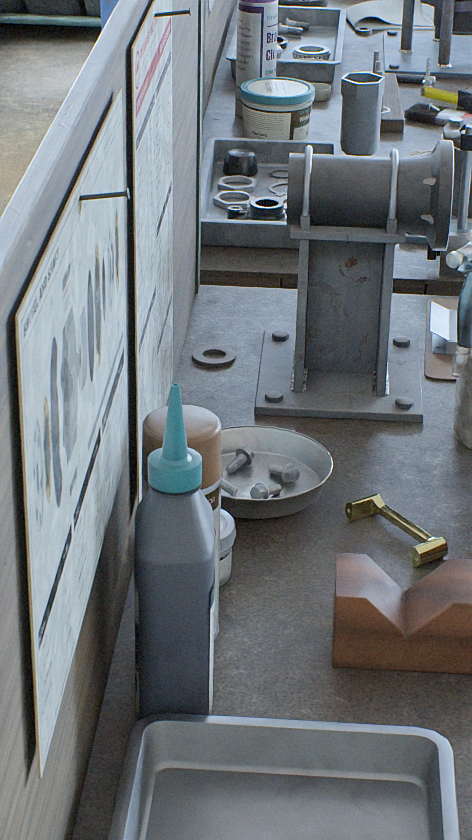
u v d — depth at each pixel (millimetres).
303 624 1462
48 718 1019
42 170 982
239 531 1598
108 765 1287
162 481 1239
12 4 6387
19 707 960
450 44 3014
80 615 1139
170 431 1233
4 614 899
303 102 2602
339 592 1380
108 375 1232
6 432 879
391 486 1682
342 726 1271
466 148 2122
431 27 3315
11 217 912
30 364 907
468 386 1726
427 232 1778
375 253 1824
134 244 1371
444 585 1402
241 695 1369
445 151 1752
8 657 917
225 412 1818
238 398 1849
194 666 1275
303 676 1394
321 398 1831
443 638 1385
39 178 970
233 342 1979
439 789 1213
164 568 1235
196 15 1924
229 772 1276
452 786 1212
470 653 1390
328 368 1889
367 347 1875
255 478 1655
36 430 934
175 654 1269
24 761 987
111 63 1219
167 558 1235
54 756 1105
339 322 1863
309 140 2666
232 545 1575
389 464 1722
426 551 1542
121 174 1258
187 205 1928
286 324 2029
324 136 2686
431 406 1842
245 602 1490
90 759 1293
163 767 1279
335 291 1847
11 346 882
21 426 894
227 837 1212
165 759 1281
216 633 1441
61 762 1138
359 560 1424
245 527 1605
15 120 5645
